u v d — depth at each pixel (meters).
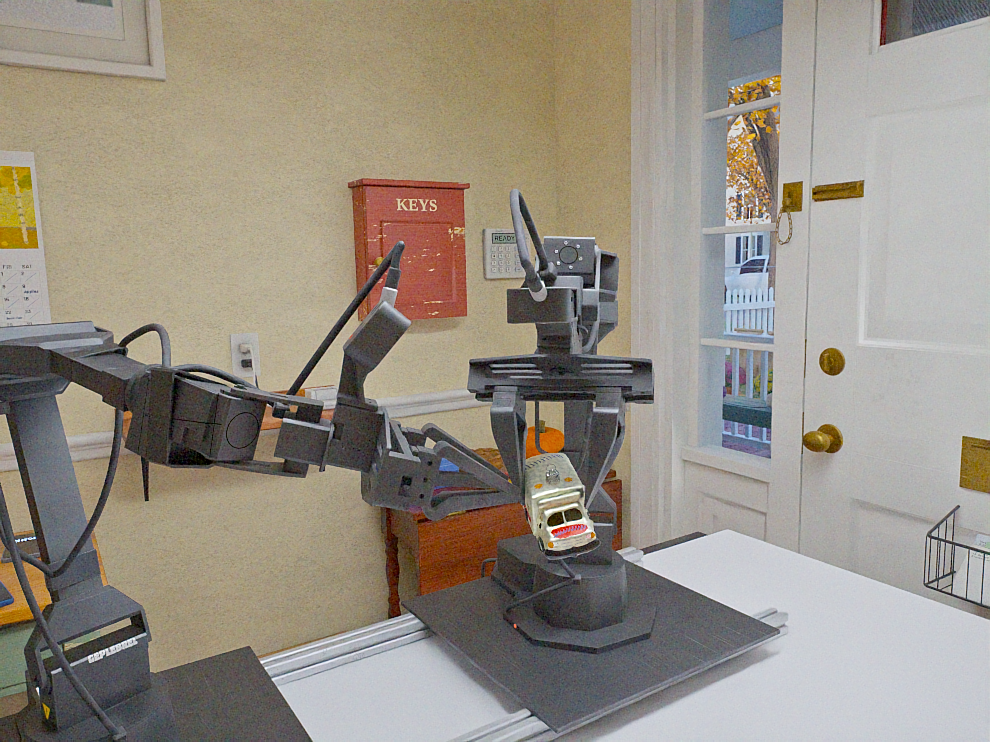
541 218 2.358
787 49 1.631
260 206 1.898
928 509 1.462
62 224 1.674
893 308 1.488
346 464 0.538
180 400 0.536
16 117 1.610
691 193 1.978
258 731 0.807
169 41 1.751
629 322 2.140
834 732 0.841
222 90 1.823
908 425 1.481
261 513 1.978
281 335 1.959
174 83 1.766
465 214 2.212
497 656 0.950
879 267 1.510
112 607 0.727
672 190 1.954
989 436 1.356
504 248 2.266
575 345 0.600
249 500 1.958
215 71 1.810
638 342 2.075
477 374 0.618
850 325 1.566
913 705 0.888
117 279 1.743
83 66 1.646
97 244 1.714
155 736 0.709
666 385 2.036
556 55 2.314
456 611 1.077
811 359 1.652
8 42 1.584
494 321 2.303
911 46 1.412
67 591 0.707
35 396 0.730
